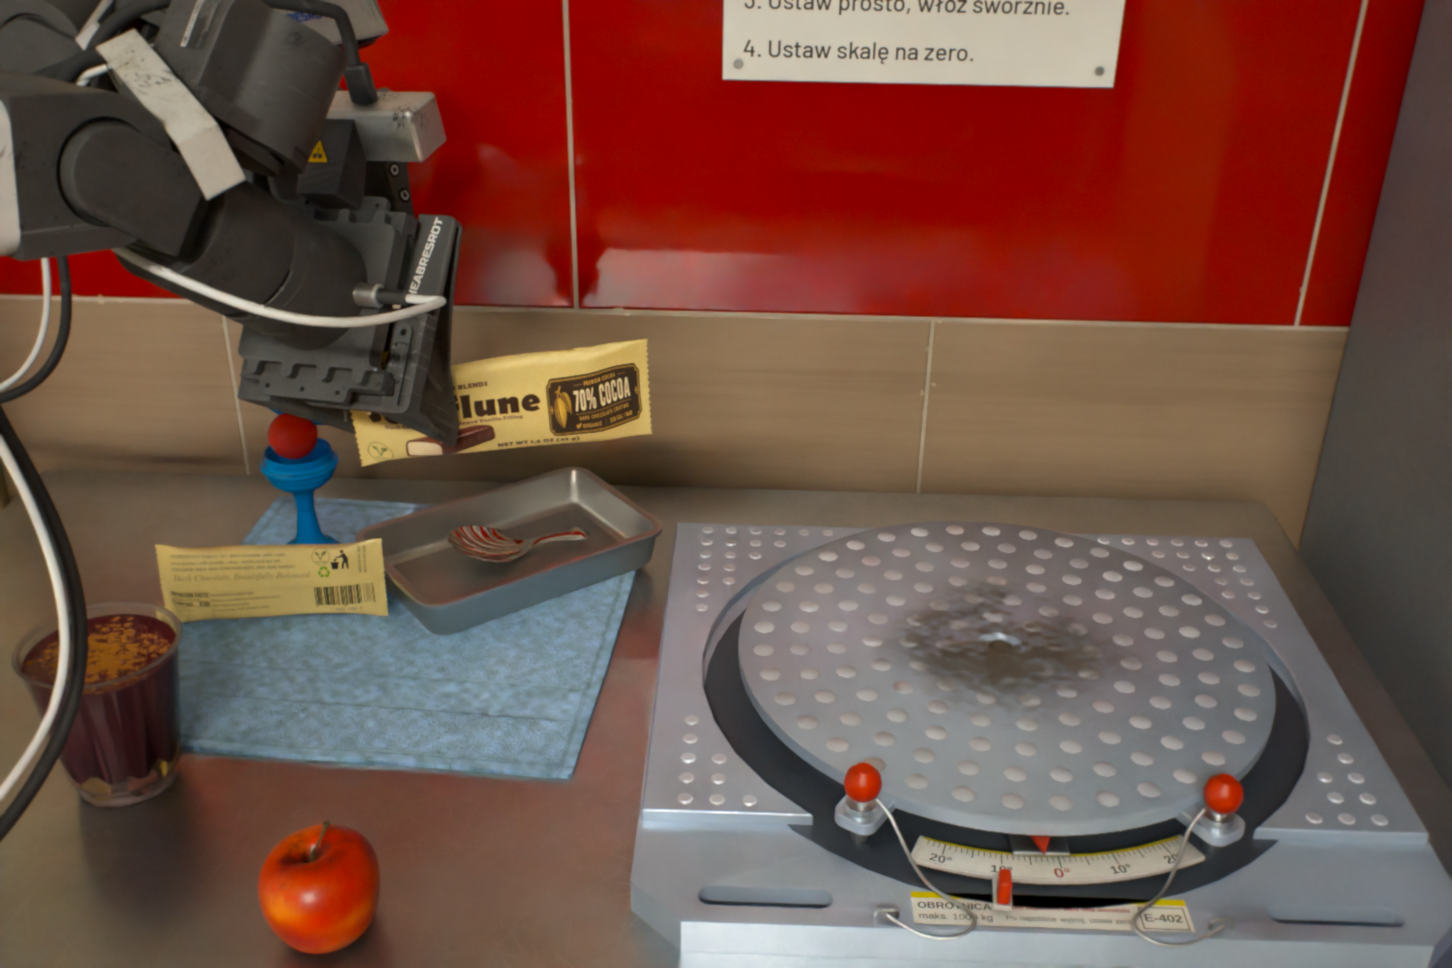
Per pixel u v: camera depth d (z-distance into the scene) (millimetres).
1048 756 856
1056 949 770
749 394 1233
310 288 633
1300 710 944
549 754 922
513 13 1092
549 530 1172
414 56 1109
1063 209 1149
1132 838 832
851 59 1098
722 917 772
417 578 1103
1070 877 794
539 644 1033
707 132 1129
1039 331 1198
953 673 930
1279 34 1082
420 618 1040
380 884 822
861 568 1046
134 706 838
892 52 1095
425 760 915
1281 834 831
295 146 598
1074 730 878
